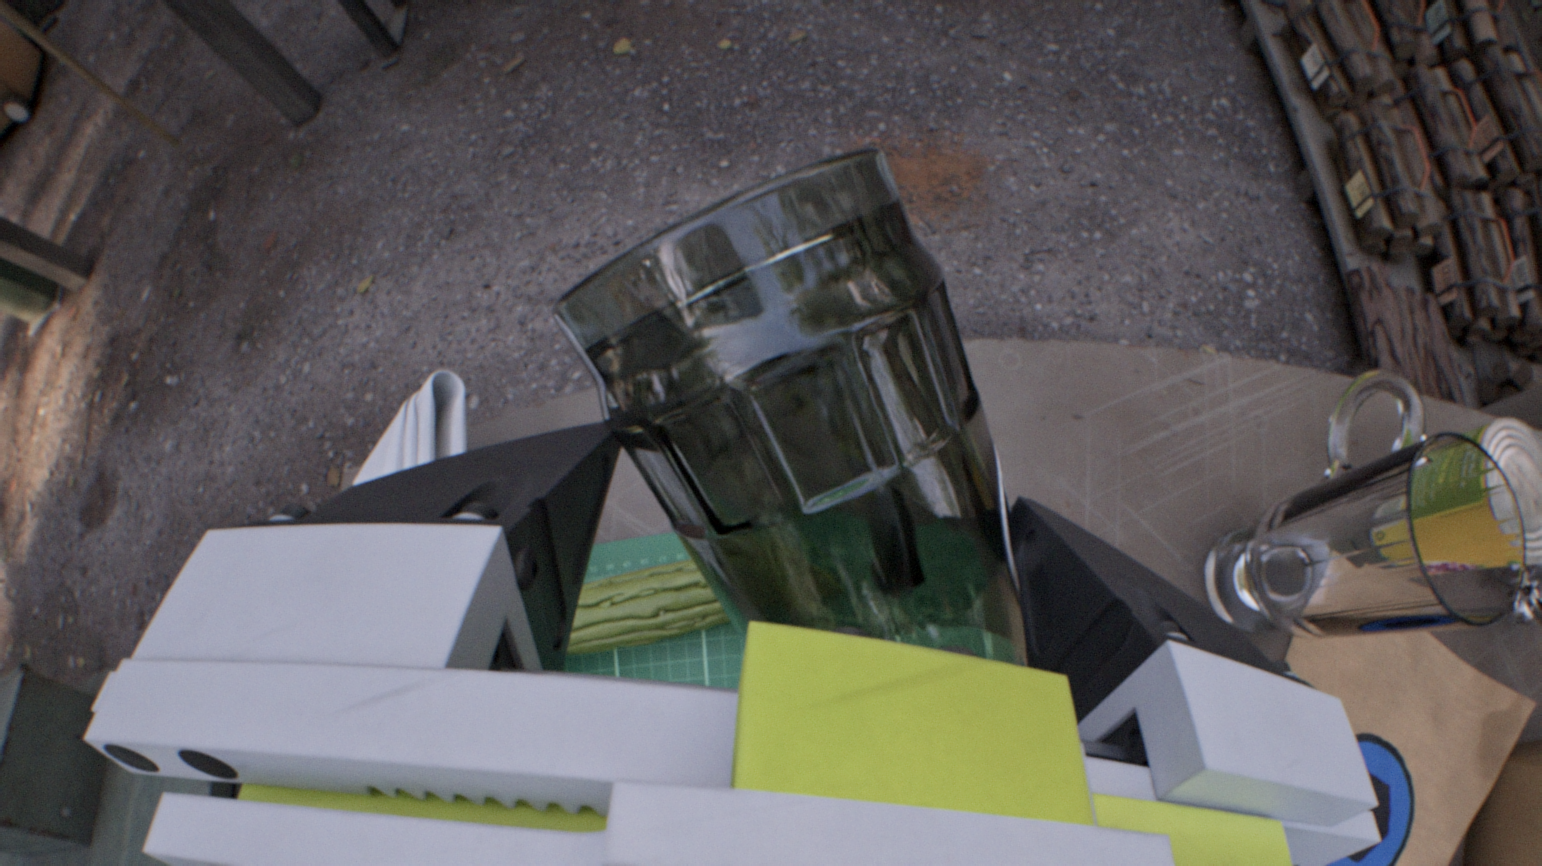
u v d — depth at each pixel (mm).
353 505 60
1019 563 119
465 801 54
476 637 56
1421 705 291
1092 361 265
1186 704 71
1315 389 256
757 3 821
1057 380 269
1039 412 274
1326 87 645
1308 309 967
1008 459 281
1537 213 529
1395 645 285
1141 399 268
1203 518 281
